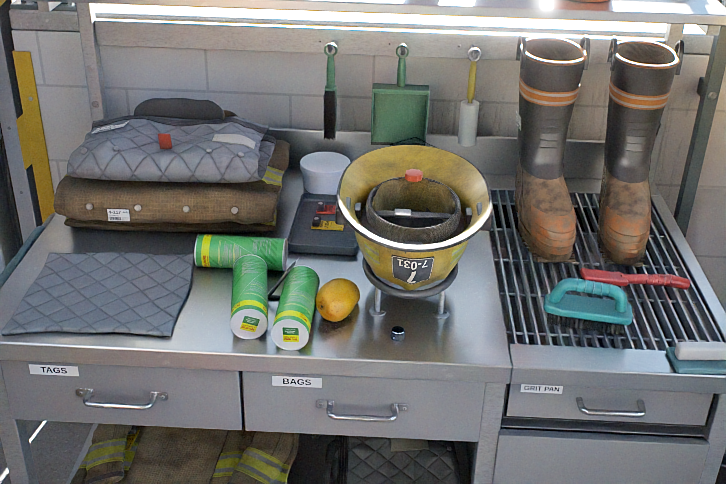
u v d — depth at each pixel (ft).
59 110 7.293
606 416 5.346
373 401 5.294
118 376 5.290
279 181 6.363
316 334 5.262
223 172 5.941
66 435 8.442
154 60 7.042
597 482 5.532
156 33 6.730
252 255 5.578
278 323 5.036
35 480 5.921
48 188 7.643
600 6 5.736
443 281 5.383
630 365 5.070
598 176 7.211
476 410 5.292
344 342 5.199
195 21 6.870
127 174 5.962
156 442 6.711
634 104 6.021
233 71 7.057
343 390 5.263
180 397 5.349
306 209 6.618
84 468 6.512
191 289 5.656
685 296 5.758
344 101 7.138
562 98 6.015
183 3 5.747
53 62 7.089
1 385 5.414
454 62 6.936
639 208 6.052
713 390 5.055
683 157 7.242
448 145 7.137
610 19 5.670
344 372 5.114
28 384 5.353
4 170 8.329
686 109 7.038
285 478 6.534
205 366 5.139
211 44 6.753
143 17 6.874
